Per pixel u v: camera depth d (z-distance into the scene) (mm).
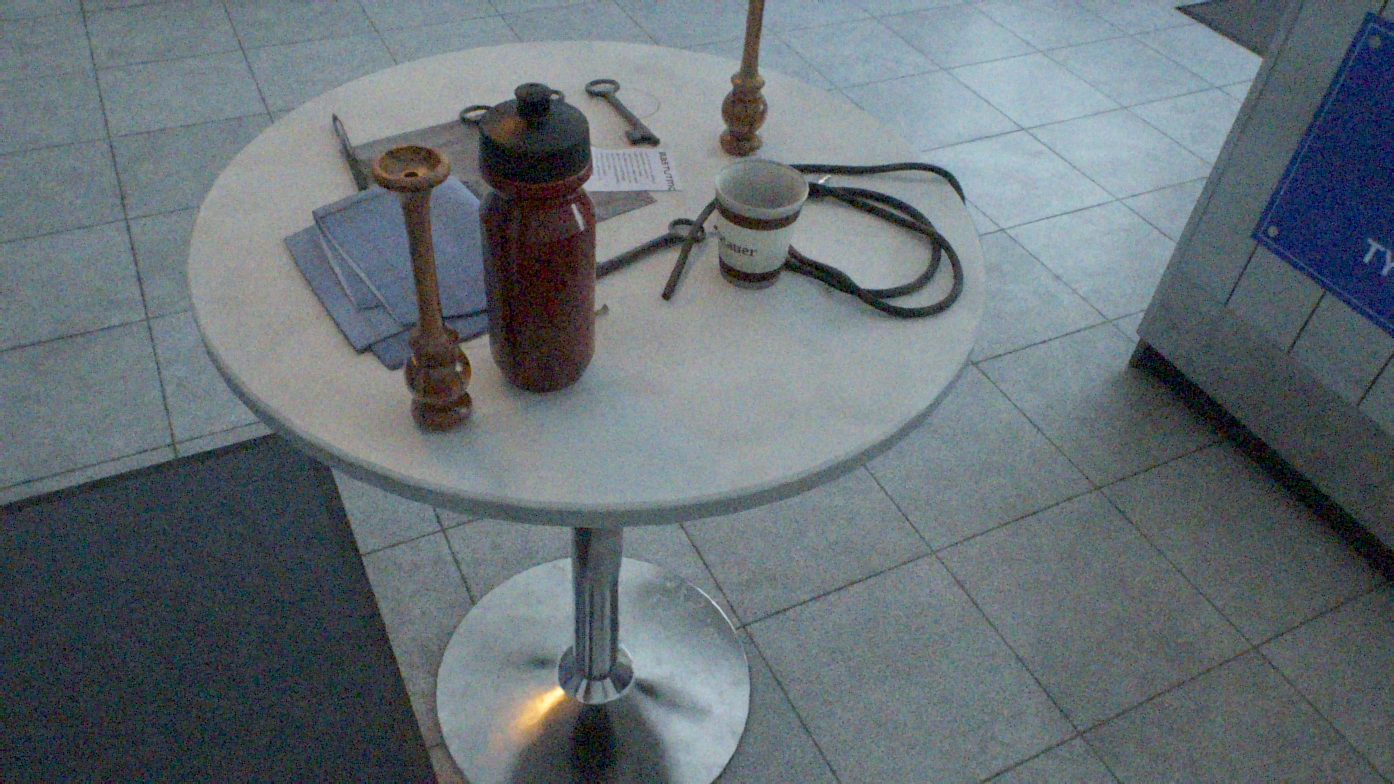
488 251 661
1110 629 1536
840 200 942
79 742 1300
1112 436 1830
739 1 3032
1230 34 3094
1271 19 3192
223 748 1308
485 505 671
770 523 1636
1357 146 1461
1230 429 1833
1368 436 1562
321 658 1407
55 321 1856
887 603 1542
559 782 1295
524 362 708
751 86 938
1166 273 1815
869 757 1364
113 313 1881
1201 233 1732
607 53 1116
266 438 1688
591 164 640
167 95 2436
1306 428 1652
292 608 1460
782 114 1047
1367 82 1426
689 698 1386
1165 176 2484
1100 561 1627
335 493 1617
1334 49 1457
